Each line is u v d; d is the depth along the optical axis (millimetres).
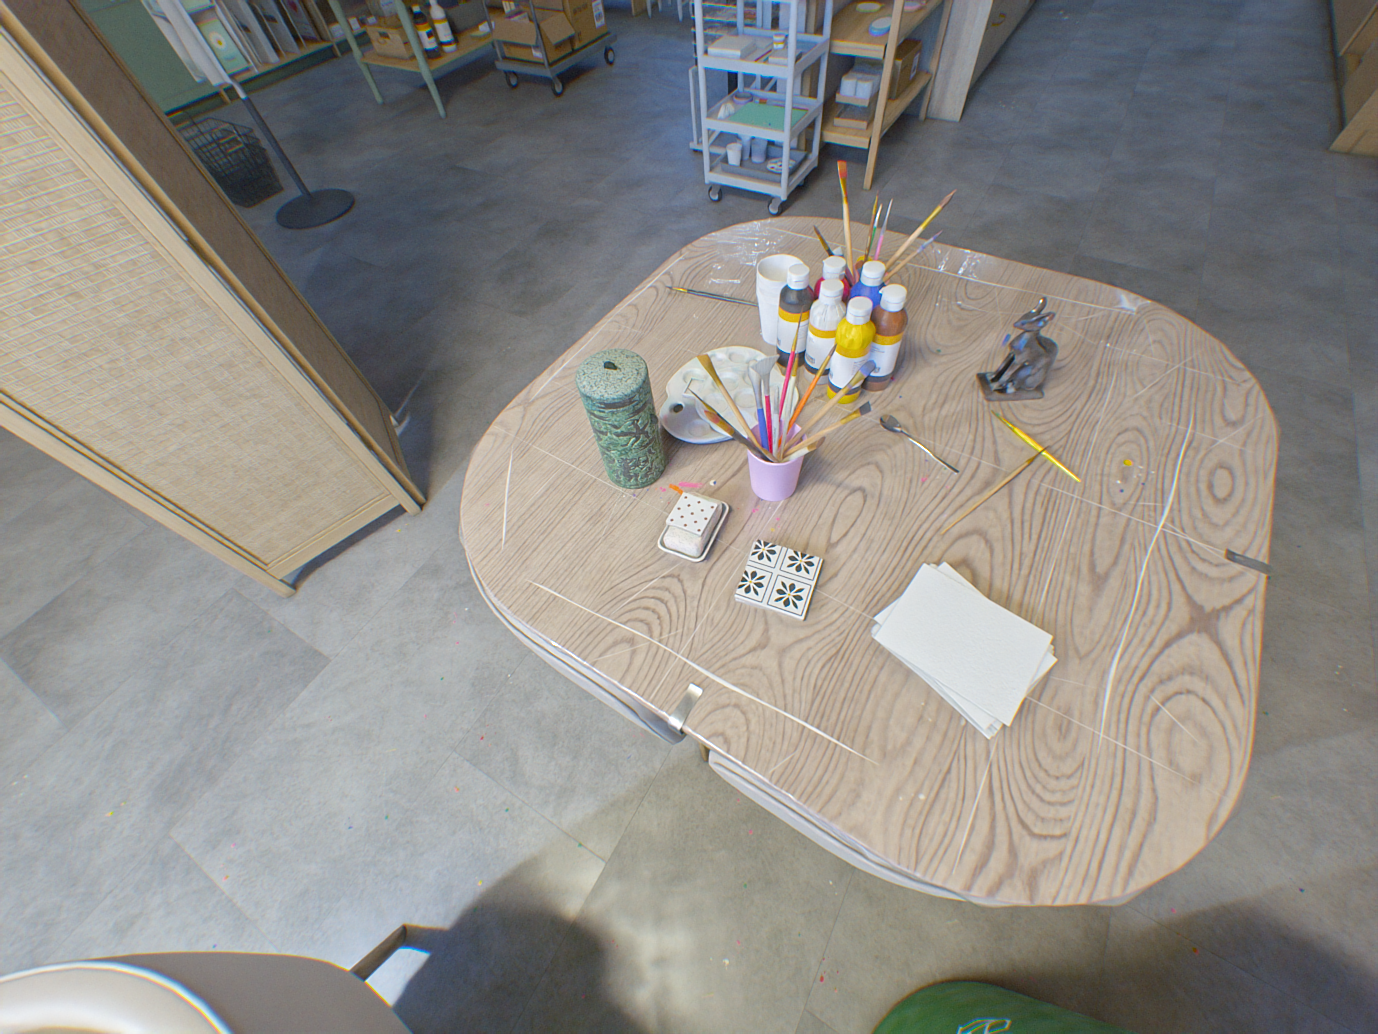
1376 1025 962
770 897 1116
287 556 1503
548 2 3433
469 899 1143
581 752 1294
